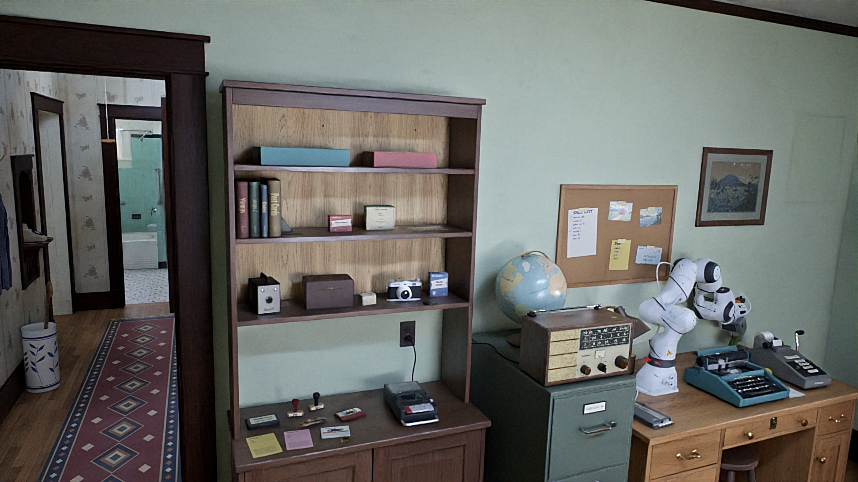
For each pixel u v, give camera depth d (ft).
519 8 7.901
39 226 15.539
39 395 13.128
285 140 6.842
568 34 8.276
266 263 6.983
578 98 8.518
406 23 7.304
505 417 7.298
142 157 27.897
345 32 7.020
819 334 11.762
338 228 6.768
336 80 7.069
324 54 6.962
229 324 6.568
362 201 7.341
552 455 6.480
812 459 8.533
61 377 14.154
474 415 7.161
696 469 7.527
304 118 6.890
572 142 8.600
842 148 11.115
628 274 9.406
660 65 9.029
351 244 7.374
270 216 6.218
